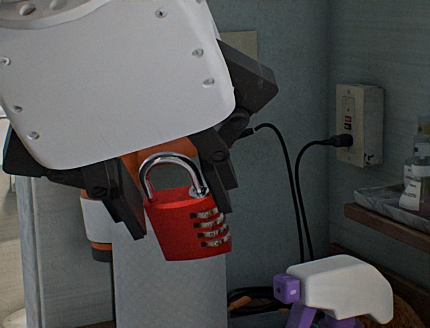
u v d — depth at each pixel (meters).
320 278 0.609
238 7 1.241
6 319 2.718
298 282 0.607
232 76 0.393
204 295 0.889
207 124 0.393
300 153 1.190
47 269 1.178
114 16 0.334
